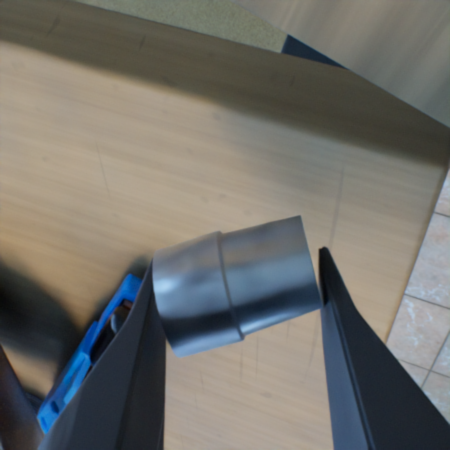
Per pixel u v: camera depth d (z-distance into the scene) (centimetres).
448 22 15.4
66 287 37.8
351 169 21.8
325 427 38.6
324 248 20.1
